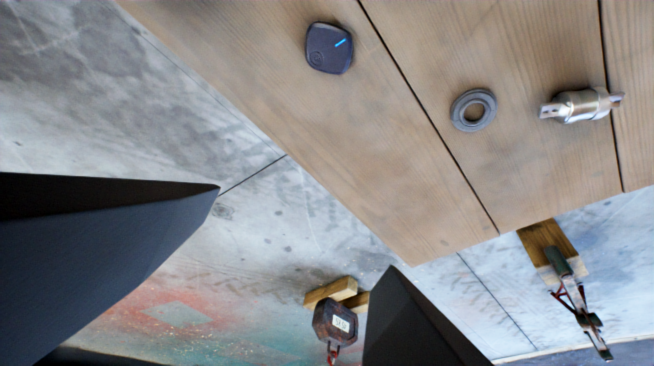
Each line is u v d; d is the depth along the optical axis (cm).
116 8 90.2
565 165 31.2
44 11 91.6
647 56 24.0
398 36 22.3
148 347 248.2
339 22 21.6
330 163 30.2
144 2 20.9
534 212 36.0
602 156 30.5
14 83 105.1
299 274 188.1
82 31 94.4
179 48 22.7
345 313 196.0
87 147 121.2
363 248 171.4
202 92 106.4
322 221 154.6
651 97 26.4
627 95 26.1
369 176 31.5
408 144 28.9
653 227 162.9
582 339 264.2
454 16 21.5
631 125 28.1
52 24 93.6
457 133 28.2
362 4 20.9
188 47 22.7
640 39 23.2
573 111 23.8
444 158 30.1
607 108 23.7
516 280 199.0
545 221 146.5
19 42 97.1
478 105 26.3
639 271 191.9
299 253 173.0
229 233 159.0
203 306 210.4
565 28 22.4
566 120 24.5
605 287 205.5
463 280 198.0
